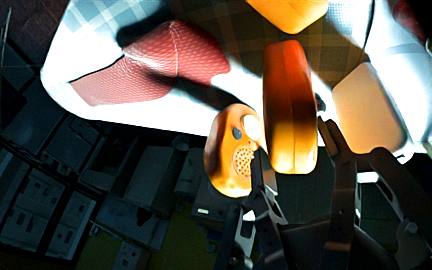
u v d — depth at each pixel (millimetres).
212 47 182
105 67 265
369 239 51
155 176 2071
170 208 2220
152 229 2191
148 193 1975
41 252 1865
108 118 415
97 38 215
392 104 84
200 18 159
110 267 2096
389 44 91
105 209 2707
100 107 381
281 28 81
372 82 104
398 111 81
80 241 2451
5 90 1182
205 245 1831
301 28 81
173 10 159
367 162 68
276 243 83
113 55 238
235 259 105
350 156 74
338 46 125
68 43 234
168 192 2159
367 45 106
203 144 2087
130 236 2254
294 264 73
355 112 120
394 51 93
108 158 2794
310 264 67
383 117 89
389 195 59
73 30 209
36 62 1623
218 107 269
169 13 163
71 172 2206
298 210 1140
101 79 288
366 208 892
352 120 122
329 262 55
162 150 2256
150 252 2002
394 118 80
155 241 2079
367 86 109
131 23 184
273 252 82
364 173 68
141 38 178
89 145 2537
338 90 149
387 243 694
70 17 189
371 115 102
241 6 135
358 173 70
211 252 1761
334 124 95
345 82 139
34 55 1520
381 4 71
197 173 1958
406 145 70
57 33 218
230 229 121
